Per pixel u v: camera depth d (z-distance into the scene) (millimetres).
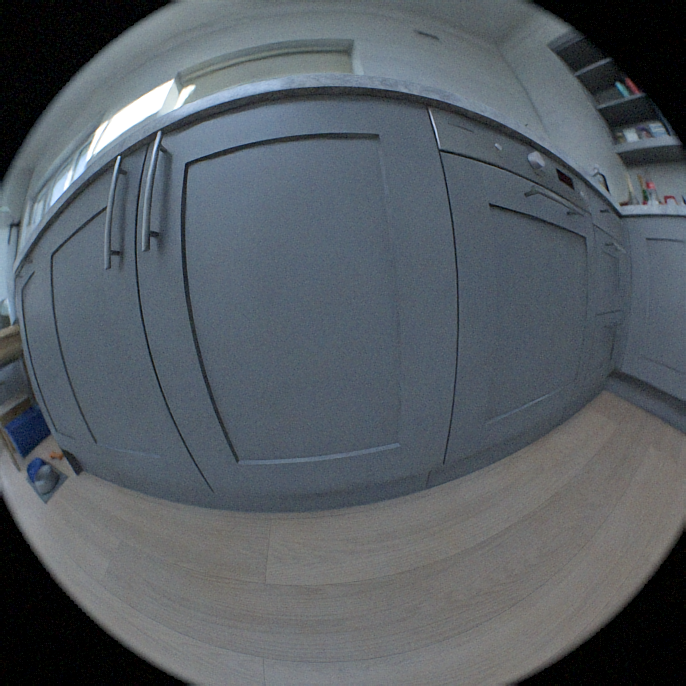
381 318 307
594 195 307
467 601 159
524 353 373
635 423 323
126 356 250
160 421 286
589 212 315
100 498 263
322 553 327
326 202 259
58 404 226
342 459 349
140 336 250
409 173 255
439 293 303
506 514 333
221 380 294
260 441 327
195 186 220
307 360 306
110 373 255
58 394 217
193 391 284
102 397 259
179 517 351
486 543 279
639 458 197
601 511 174
